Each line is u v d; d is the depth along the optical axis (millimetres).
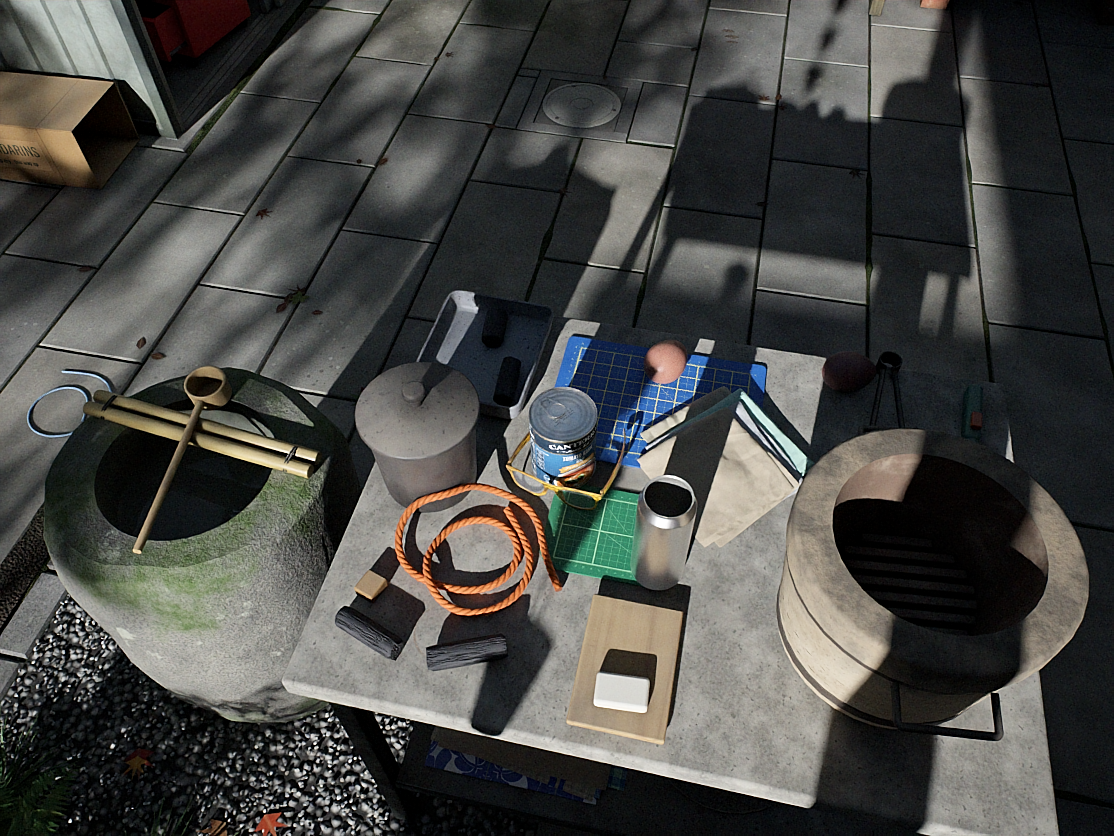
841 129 2849
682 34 3221
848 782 947
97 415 1400
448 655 1008
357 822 1565
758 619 1064
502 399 1251
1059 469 2022
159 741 1655
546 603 1078
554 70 3080
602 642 1028
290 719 1652
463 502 1170
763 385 1286
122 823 1566
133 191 2671
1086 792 1587
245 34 3233
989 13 3300
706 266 2452
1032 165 2725
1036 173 2700
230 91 3007
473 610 1061
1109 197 2629
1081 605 818
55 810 1483
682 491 1010
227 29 3162
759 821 1342
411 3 3375
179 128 2833
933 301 2362
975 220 2572
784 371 1309
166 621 1296
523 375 1302
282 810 1580
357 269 2453
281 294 2391
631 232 2543
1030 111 2904
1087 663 1736
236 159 2768
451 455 1070
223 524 1290
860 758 962
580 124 2879
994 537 924
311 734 1663
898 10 3321
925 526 984
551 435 1095
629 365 1312
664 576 1048
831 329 2301
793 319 2324
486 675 1022
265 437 1362
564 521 1146
